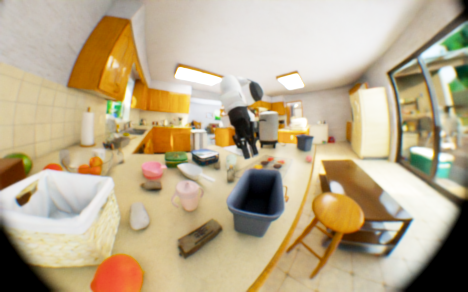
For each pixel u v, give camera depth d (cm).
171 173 39.5
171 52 147.5
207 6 70.5
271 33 106.6
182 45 134.1
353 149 111.7
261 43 131.7
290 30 92.0
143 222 7.3
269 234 9.1
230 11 78.6
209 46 144.4
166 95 286.3
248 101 43.3
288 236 6.9
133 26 50.5
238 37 123.4
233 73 250.3
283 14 70.9
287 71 213.0
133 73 143.6
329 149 186.3
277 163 54.2
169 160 45.4
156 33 94.6
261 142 94.4
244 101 33.8
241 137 30.3
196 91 393.0
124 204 9.8
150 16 64.4
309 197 64.3
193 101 677.9
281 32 100.3
